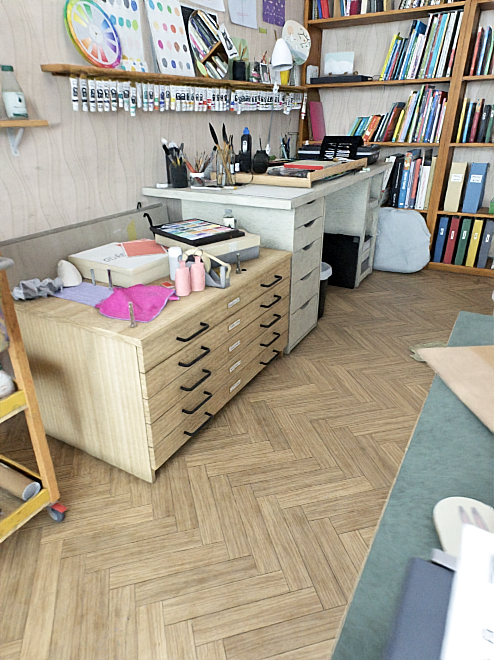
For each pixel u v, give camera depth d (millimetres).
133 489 1397
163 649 988
